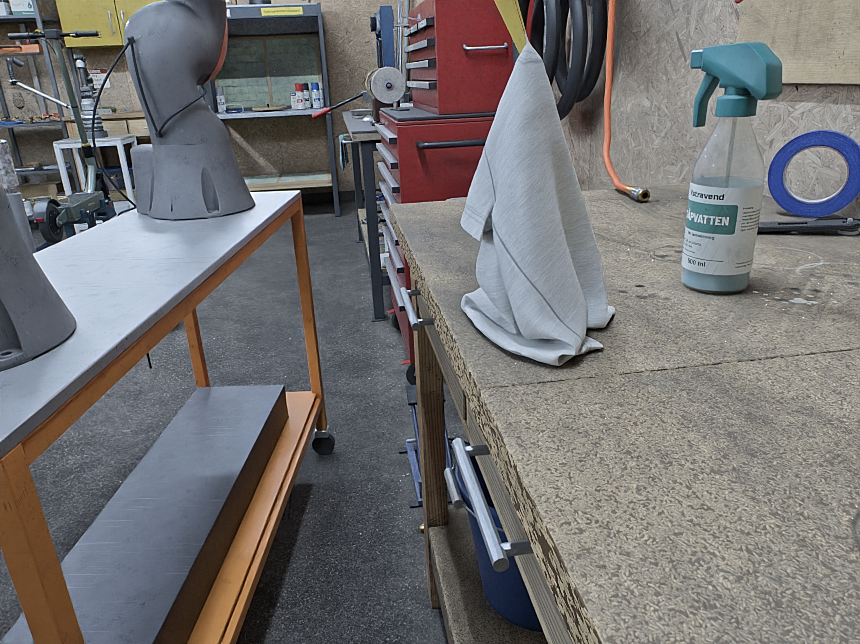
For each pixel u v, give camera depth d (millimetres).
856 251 767
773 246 803
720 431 410
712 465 376
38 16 4738
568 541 321
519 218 508
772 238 838
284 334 2976
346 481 1877
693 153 1320
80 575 1107
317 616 1412
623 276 716
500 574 1048
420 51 2301
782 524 326
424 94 2301
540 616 499
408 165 2057
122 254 1158
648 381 478
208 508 1266
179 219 1422
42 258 1156
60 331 765
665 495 352
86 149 3982
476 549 1100
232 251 1174
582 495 355
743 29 1102
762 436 402
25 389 652
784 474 365
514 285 514
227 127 5678
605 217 995
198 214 1422
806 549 309
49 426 631
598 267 571
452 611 1124
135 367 2700
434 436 1257
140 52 1304
